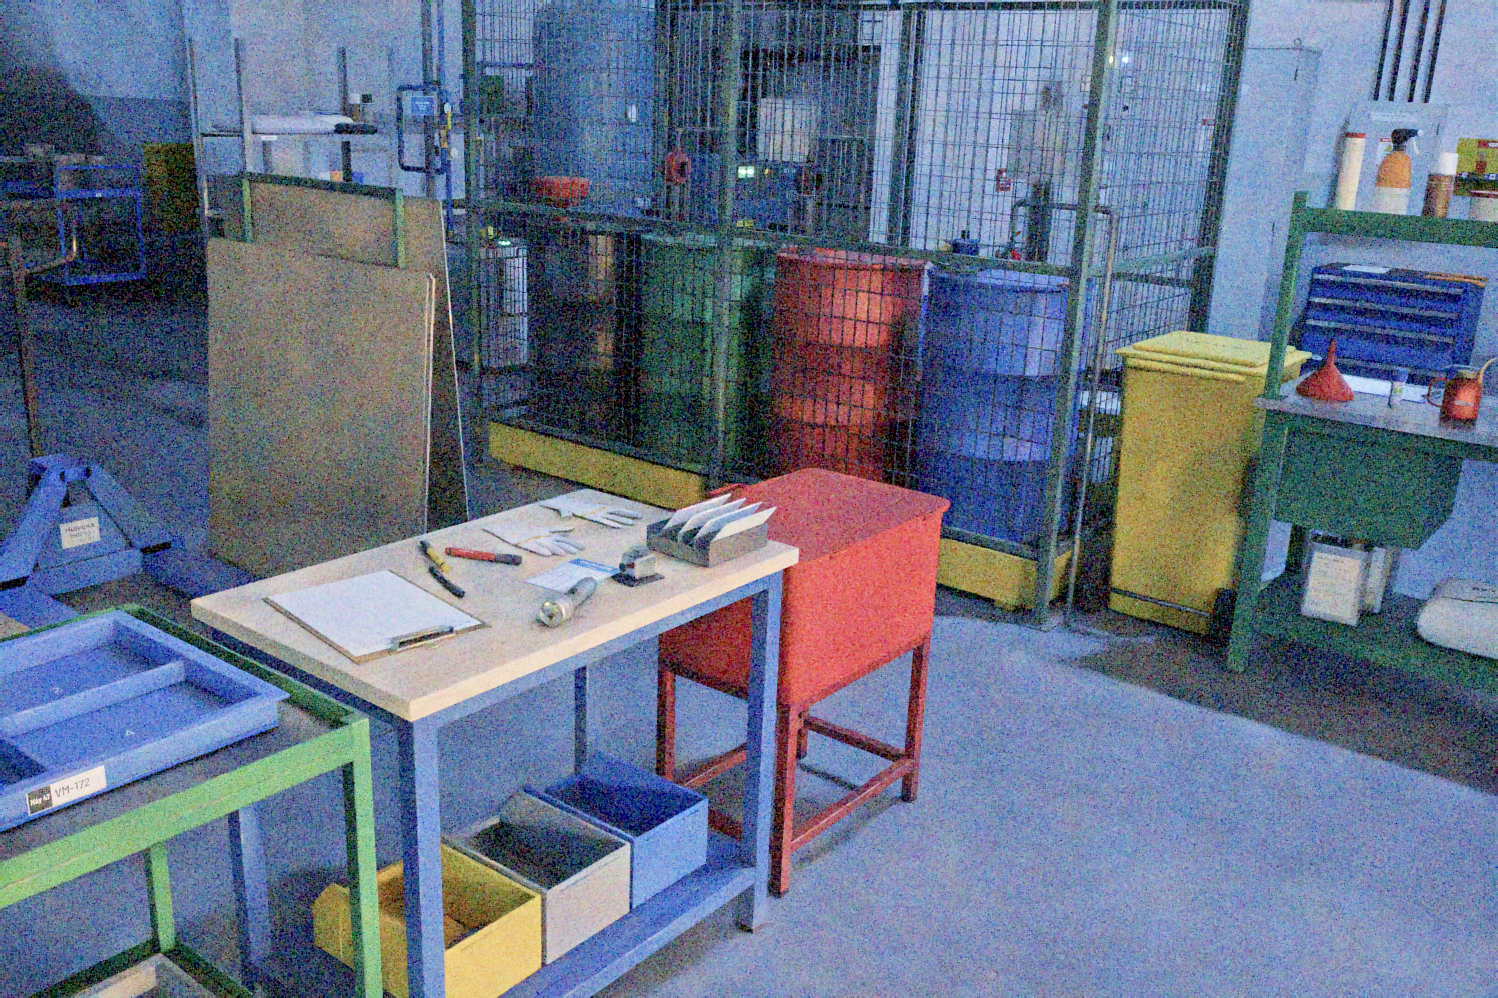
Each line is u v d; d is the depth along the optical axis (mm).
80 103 15879
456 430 3865
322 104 13034
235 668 1798
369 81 12527
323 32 12795
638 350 5657
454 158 7764
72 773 1513
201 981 2168
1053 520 4233
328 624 2028
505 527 2506
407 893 1933
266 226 4169
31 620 3847
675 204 4945
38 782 1488
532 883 2287
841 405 4796
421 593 2167
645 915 2464
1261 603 4074
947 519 4567
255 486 4306
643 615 2152
